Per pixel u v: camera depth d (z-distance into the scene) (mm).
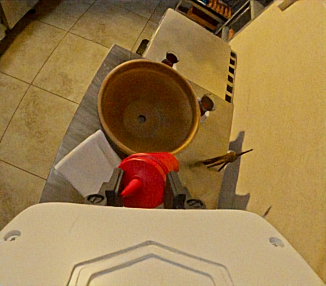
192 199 103
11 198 1048
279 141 581
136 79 524
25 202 1087
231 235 52
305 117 507
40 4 1403
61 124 1315
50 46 1384
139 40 1770
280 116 613
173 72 515
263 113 705
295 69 600
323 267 286
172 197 108
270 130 639
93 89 535
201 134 657
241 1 2991
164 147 509
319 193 384
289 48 656
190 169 609
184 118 548
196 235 51
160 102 585
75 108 1384
